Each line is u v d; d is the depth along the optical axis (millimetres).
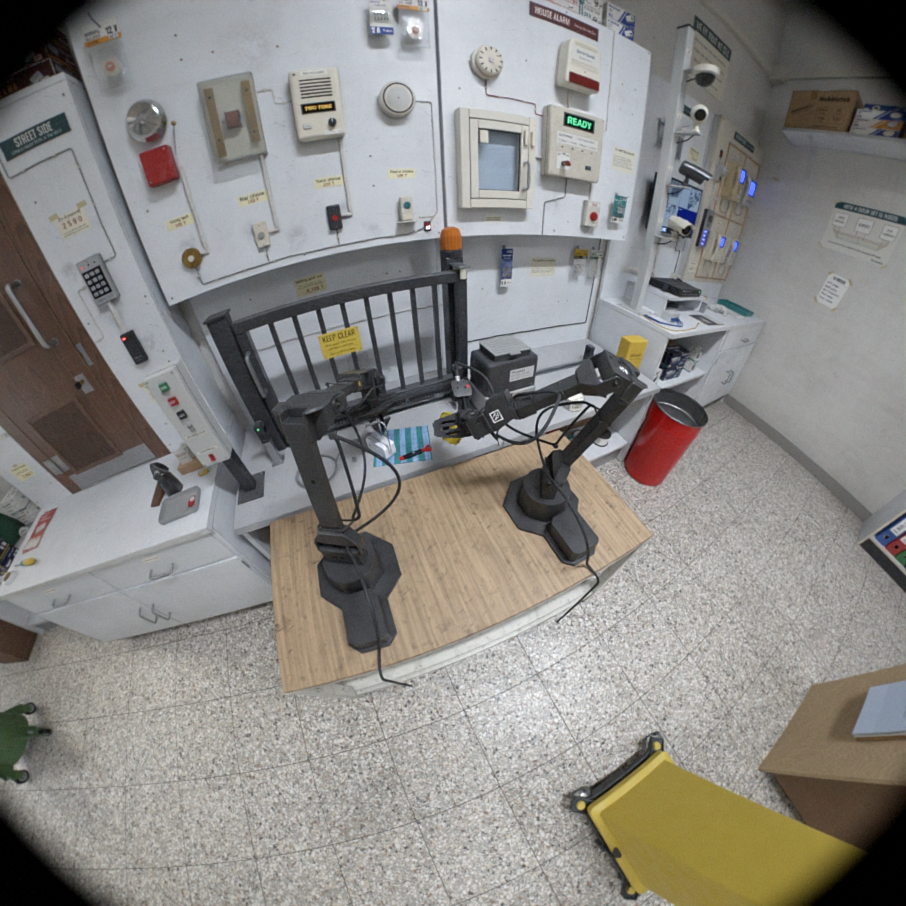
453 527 769
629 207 990
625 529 729
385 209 747
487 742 761
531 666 945
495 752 735
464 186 743
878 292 756
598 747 704
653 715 744
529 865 455
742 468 1539
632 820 392
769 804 402
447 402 1180
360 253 905
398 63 456
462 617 603
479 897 393
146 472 841
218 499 796
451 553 716
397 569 680
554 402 551
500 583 655
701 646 884
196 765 604
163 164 394
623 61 538
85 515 687
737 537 1207
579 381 506
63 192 302
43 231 320
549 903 362
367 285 801
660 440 1297
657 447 1328
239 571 854
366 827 551
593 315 1541
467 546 728
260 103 418
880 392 895
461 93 558
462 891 409
